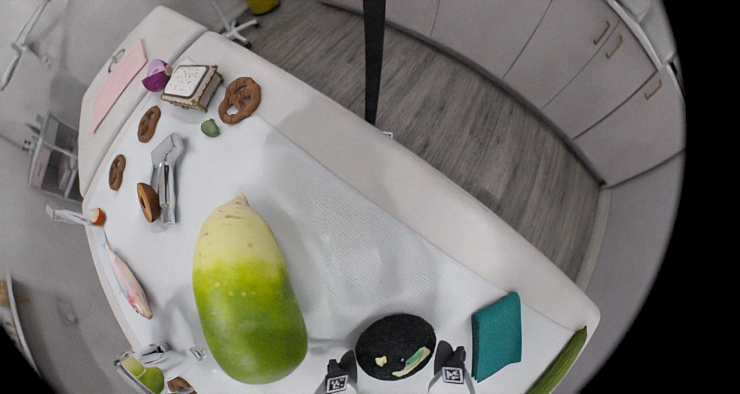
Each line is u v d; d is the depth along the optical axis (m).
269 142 0.263
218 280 0.116
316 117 0.265
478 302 0.132
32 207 0.393
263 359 0.080
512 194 0.709
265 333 0.095
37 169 0.475
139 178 0.288
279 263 0.152
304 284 0.185
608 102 0.283
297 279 0.189
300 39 1.383
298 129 0.263
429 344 0.105
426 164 0.229
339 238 0.201
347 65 1.203
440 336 0.126
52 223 0.518
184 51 0.443
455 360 0.068
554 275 0.103
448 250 0.170
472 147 0.858
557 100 0.590
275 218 0.222
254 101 0.283
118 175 0.289
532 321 0.086
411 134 0.957
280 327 0.103
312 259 0.196
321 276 0.186
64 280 0.355
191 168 0.272
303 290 0.182
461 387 0.074
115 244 0.241
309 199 0.224
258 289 0.120
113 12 0.840
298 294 0.181
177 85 0.289
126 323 0.167
